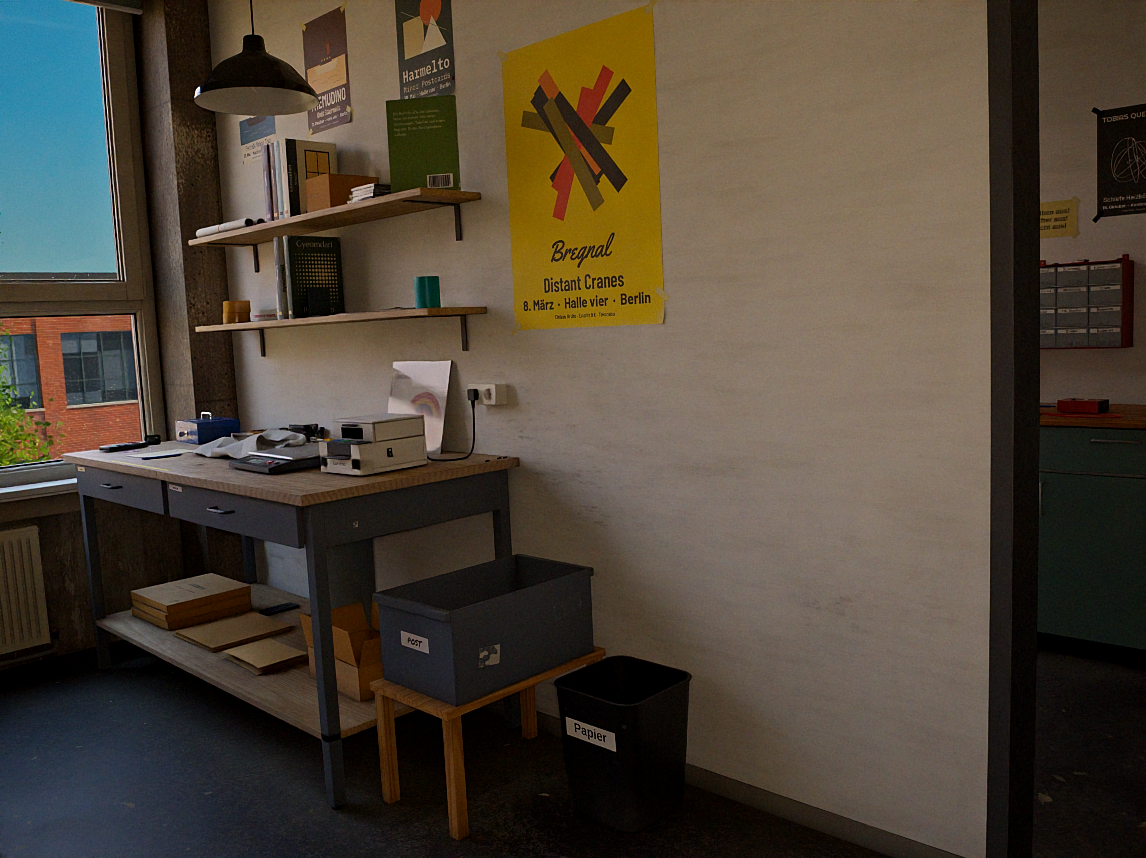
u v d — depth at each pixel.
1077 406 3.513
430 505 2.803
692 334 2.505
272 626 3.546
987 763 2.074
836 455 2.253
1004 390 1.958
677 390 2.560
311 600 2.560
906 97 2.039
